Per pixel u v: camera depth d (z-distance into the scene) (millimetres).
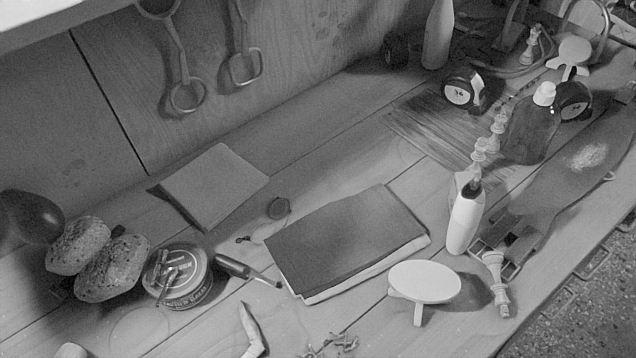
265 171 833
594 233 712
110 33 645
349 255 692
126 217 779
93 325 654
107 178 788
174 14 691
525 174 798
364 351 611
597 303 1521
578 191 753
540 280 665
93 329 650
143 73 715
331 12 899
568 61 917
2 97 602
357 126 899
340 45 974
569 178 770
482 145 733
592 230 716
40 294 691
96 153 745
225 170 831
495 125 791
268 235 741
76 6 383
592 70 978
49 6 378
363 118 913
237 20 770
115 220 776
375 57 1046
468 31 1065
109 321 657
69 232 651
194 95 804
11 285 703
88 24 618
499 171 803
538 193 753
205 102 808
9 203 651
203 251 668
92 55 647
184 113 792
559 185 762
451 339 616
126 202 801
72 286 697
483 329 622
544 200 743
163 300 627
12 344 641
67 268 625
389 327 631
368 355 608
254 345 612
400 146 857
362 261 683
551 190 756
